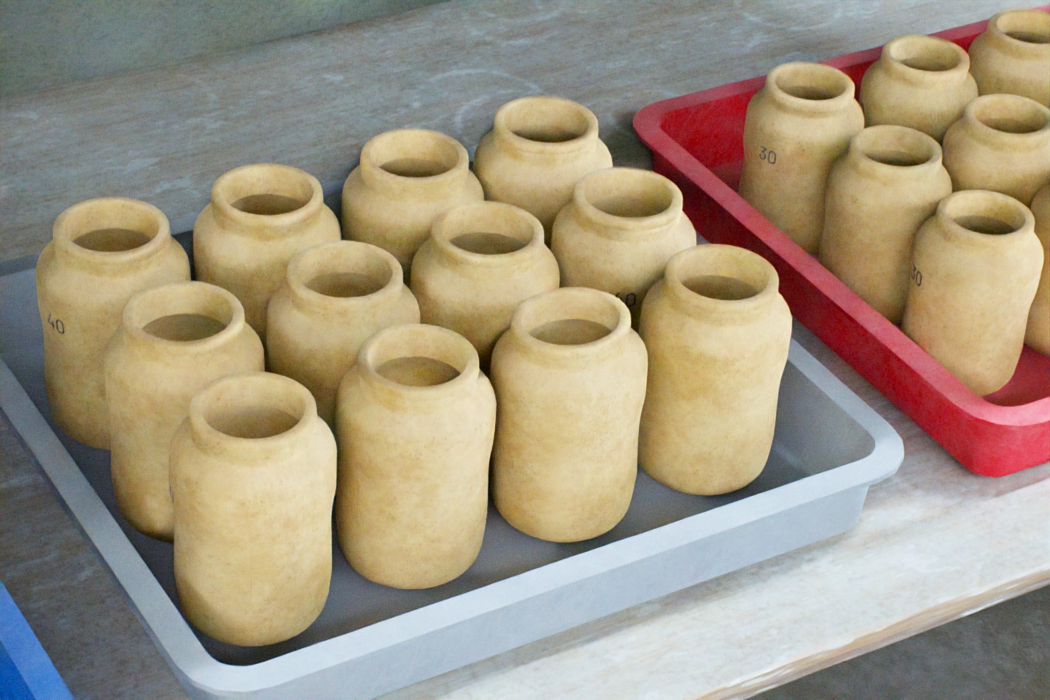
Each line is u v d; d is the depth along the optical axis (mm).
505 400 1143
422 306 1204
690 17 1656
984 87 1442
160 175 1452
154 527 1160
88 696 1093
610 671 1125
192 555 1090
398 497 1114
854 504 1201
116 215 1207
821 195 1382
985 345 1281
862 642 1161
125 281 1171
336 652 1052
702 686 1121
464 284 1188
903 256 1325
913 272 1285
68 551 1172
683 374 1177
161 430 1123
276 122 1510
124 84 1536
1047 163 1347
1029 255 1265
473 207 1220
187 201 1430
